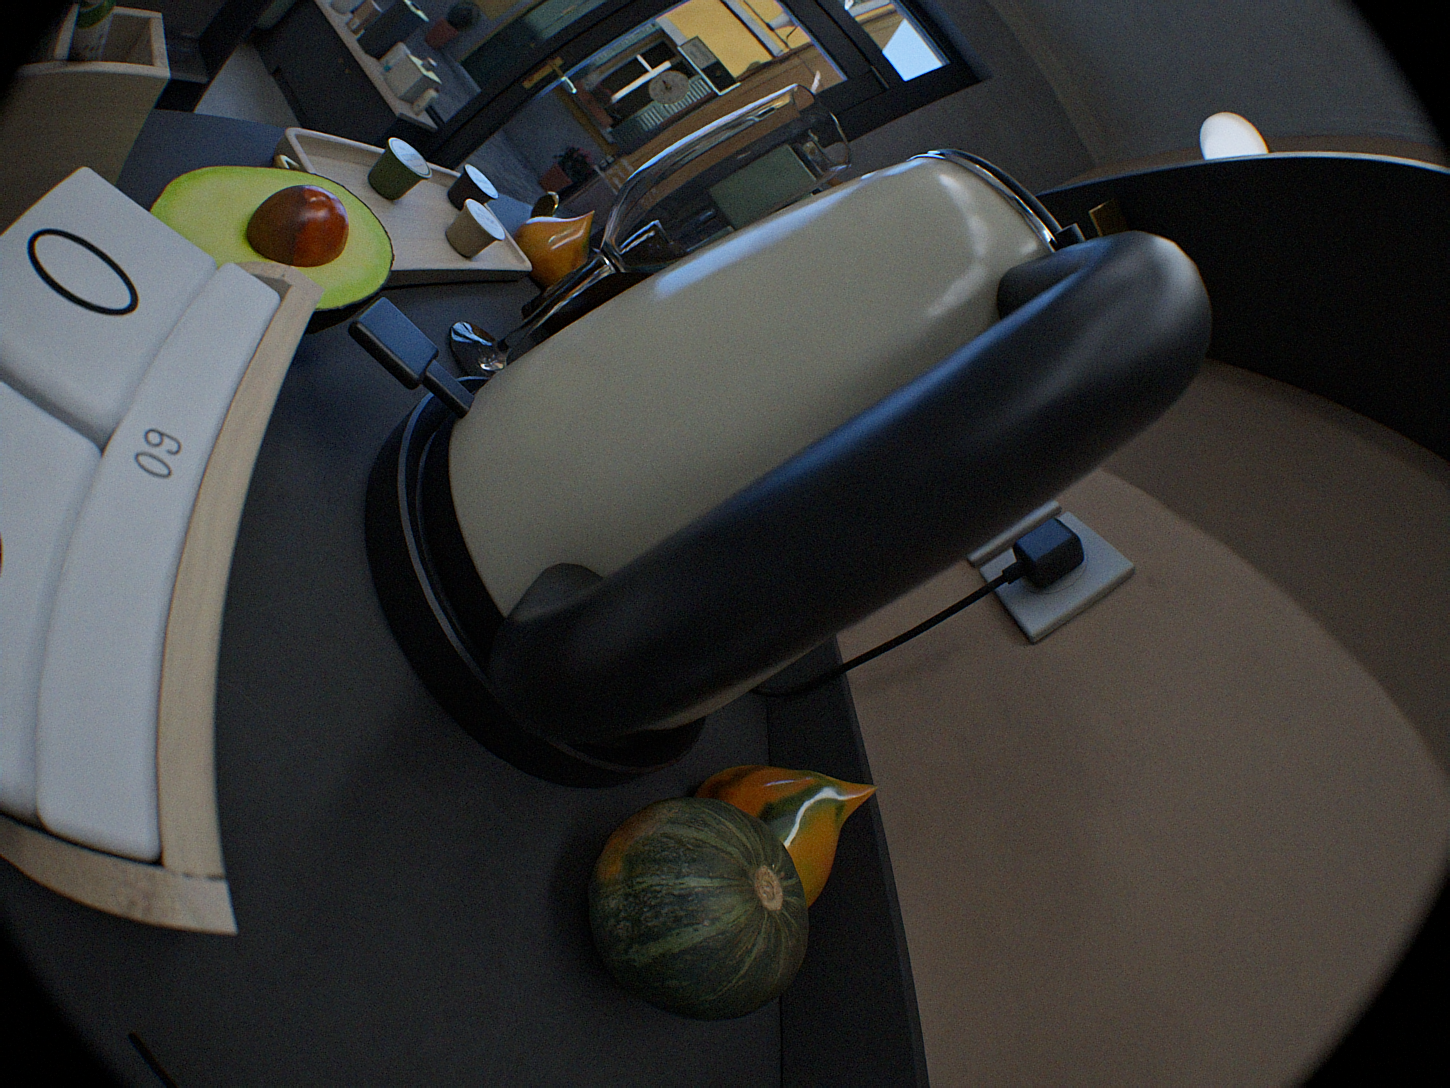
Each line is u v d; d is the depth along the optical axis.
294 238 0.102
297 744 0.084
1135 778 0.159
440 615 0.123
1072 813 0.170
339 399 0.149
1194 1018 0.051
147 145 0.069
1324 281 0.130
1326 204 0.094
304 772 0.082
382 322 0.128
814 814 0.183
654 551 0.066
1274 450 0.203
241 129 0.124
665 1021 0.113
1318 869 0.051
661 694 0.061
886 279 0.112
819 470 0.057
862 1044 0.123
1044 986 0.111
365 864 0.081
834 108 1.657
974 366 0.053
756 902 0.108
